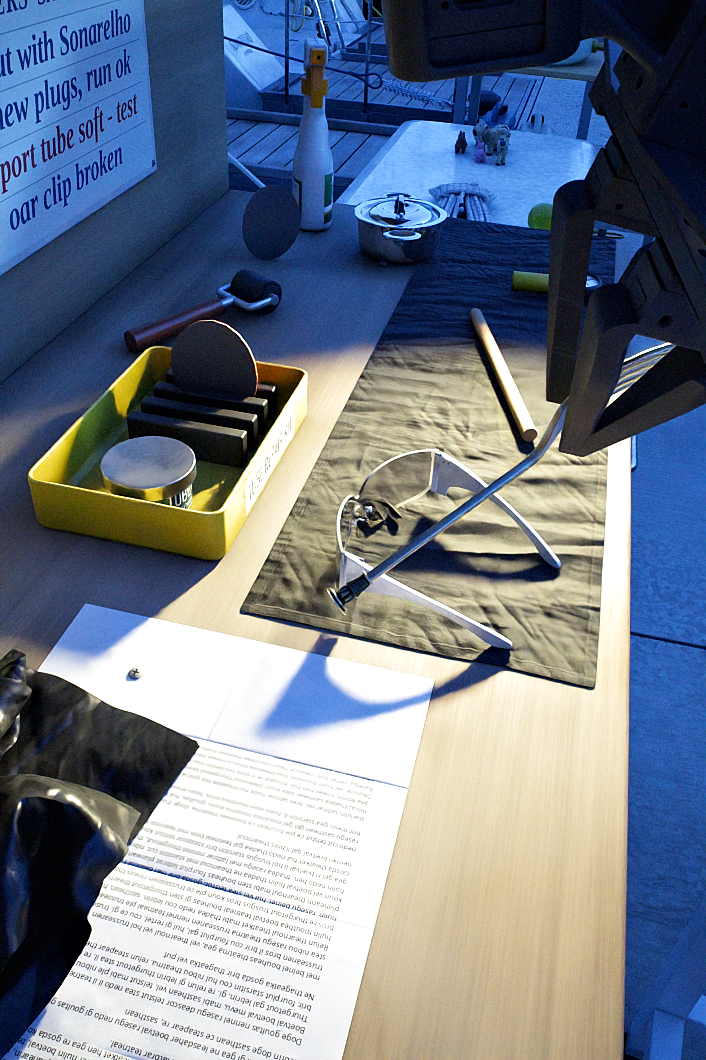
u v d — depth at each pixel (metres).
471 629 0.572
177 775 0.486
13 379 0.823
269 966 0.408
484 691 0.549
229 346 0.736
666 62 0.218
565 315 0.314
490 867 0.455
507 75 6.199
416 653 0.572
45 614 0.583
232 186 4.125
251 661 0.559
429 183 2.156
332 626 0.586
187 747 0.501
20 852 0.390
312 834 0.464
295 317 0.954
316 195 1.128
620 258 1.140
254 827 0.466
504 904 0.439
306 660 0.561
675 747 1.597
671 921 1.333
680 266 0.235
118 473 0.639
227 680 0.545
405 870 0.451
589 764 0.509
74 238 0.898
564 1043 0.388
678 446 2.406
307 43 1.032
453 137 2.506
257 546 0.649
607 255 1.143
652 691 1.701
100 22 0.848
